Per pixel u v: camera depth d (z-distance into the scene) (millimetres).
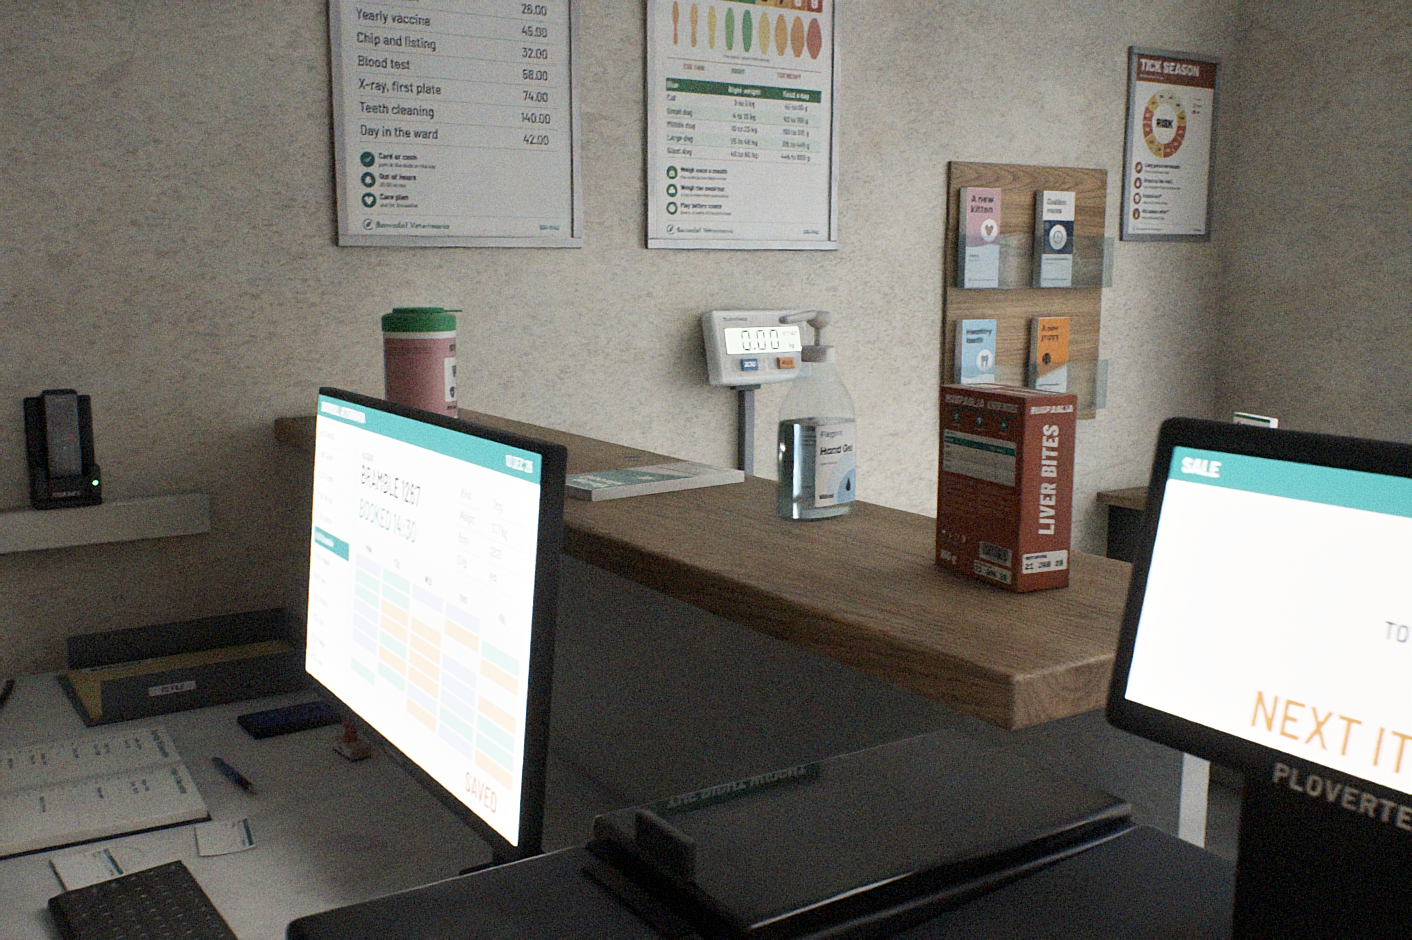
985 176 2912
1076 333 3130
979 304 2952
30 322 1958
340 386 2218
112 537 2015
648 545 1195
